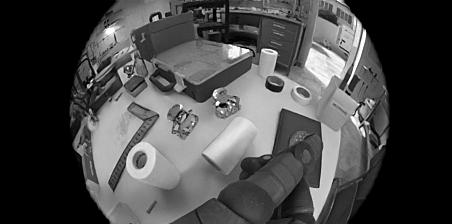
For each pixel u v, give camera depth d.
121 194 0.110
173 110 0.179
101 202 0.073
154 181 0.097
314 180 0.134
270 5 1.439
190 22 0.355
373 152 0.533
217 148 0.141
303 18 1.254
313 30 1.298
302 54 1.762
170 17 0.280
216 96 0.219
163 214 0.110
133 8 1.389
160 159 0.109
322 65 2.261
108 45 1.484
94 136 0.174
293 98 0.262
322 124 0.215
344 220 0.185
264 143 0.192
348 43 2.381
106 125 0.204
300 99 0.244
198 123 0.218
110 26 1.107
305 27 1.314
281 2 1.226
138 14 1.685
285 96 0.270
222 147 0.141
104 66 0.377
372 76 0.776
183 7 0.882
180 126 0.171
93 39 0.851
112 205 0.085
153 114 0.217
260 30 1.445
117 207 0.079
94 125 0.186
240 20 2.066
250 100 0.257
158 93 0.277
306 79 1.674
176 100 0.258
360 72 1.003
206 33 2.210
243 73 0.317
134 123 0.213
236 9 1.501
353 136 0.941
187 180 0.151
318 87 1.555
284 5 1.283
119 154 0.161
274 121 0.222
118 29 1.436
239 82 0.300
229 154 0.138
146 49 0.357
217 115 0.226
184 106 0.245
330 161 0.159
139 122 0.216
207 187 0.147
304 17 1.226
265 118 0.226
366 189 0.183
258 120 0.223
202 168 0.165
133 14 1.547
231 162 0.138
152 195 0.127
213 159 0.131
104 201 0.080
